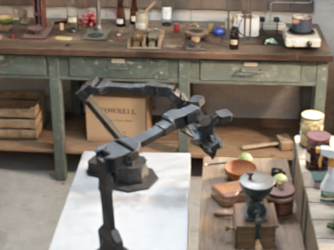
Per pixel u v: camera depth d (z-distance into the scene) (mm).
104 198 1964
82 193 2553
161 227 2341
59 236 2274
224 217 2207
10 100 4242
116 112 3945
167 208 2461
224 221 2184
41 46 3687
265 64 3668
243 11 3765
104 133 3994
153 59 3686
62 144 3869
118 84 2552
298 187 2456
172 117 2084
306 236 2199
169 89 2500
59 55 3708
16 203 3691
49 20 4183
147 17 3992
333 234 1972
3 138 4009
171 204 2489
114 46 3704
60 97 3781
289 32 3749
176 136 4098
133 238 2273
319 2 4161
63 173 3927
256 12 4197
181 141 3830
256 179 2008
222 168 2531
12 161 4163
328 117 4394
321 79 3680
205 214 2223
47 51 3660
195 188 3889
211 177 2464
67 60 3715
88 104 2571
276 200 2170
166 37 3874
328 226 1973
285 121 4325
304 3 4120
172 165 2781
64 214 2408
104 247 2035
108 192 1947
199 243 2063
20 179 3949
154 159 2830
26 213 3596
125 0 4169
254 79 3697
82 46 3696
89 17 4082
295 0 4123
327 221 2040
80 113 4363
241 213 2054
